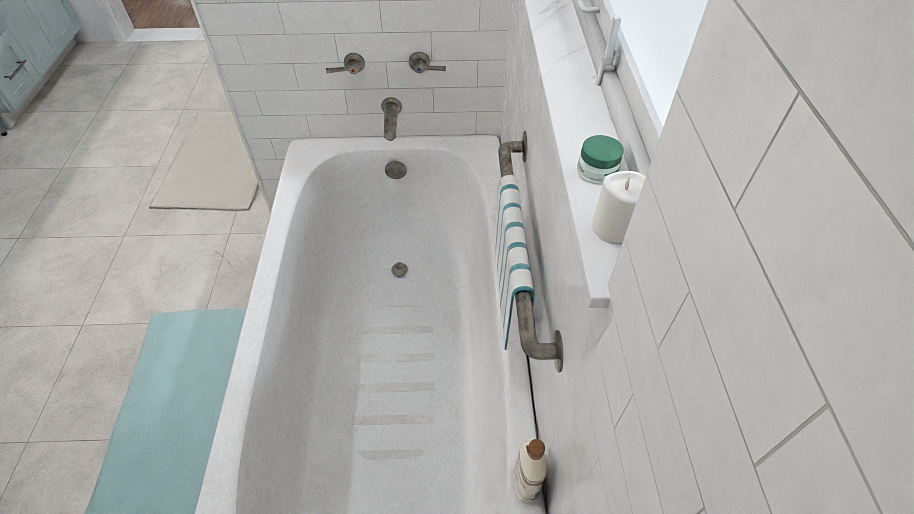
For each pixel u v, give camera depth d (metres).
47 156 2.732
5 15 2.740
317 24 1.702
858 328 0.285
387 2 1.655
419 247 2.192
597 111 0.966
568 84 1.018
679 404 0.509
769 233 0.361
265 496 1.406
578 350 0.898
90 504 1.691
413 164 2.032
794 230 0.336
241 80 1.843
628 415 0.655
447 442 1.706
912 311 0.252
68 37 3.196
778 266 0.353
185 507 1.684
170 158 2.720
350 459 1.675
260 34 1.722
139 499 1.702
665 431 0.543
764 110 0.364
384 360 1.888
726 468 0.425
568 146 0.906
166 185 2.581
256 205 2.513
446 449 1.692
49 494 1.721
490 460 1.549
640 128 0.870
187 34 3.458
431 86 1.880
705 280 0.452
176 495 1.709
